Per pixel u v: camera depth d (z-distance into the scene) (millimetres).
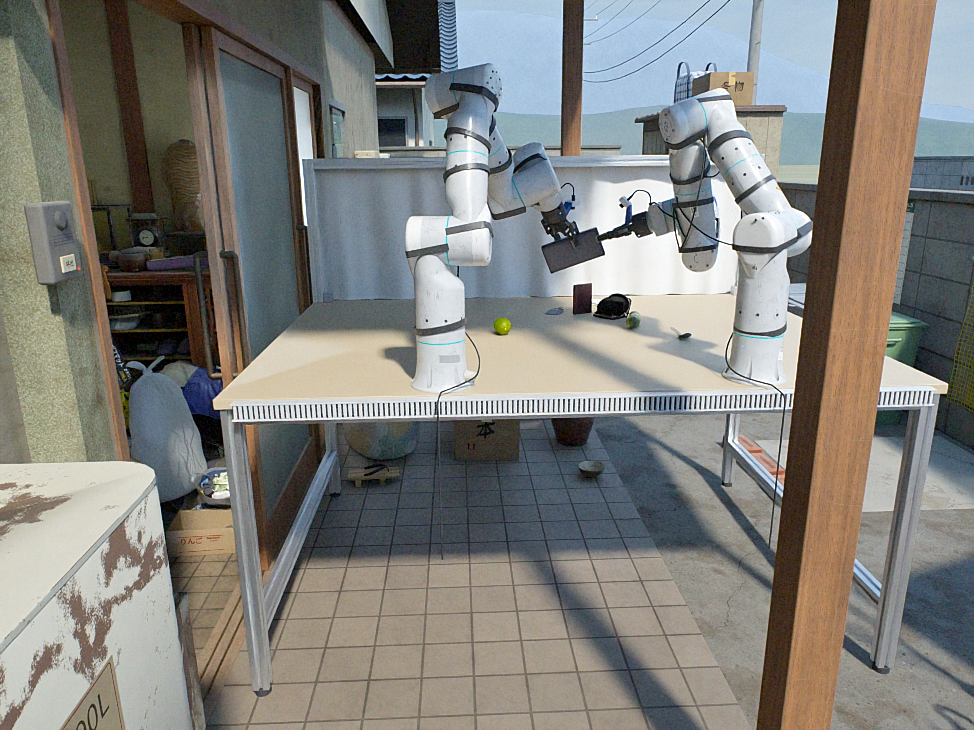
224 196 2233
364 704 1951
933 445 3661
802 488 1277
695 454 3587
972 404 3609
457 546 2750
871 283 1152
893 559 1956
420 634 2239
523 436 3845
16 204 1194
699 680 2029
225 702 1964
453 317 1744
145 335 4155
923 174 11116
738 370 1828
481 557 2672
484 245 1677
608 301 2627
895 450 3604
